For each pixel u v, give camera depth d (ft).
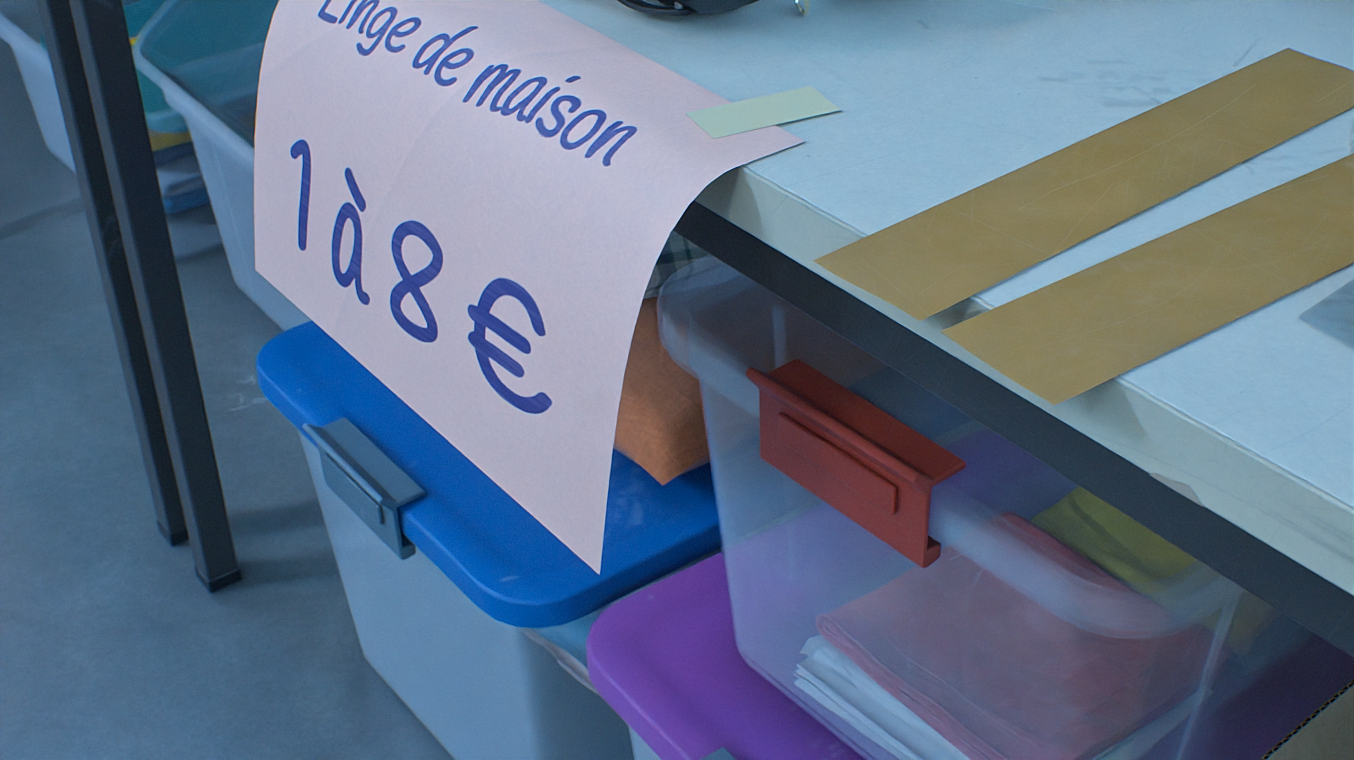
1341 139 2.048
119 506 5.452
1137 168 1.987
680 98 2.164
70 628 4.982
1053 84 2.188
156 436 5.070
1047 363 1.655
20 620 5.014
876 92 2.177
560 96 2.195
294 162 2.625
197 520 4.951
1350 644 1.617
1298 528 1.522
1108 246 1.846
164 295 4.560
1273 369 1.646
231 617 5.010
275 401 4.217
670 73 2.228
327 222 2.575
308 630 4.959
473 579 3.588
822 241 1.936
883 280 1.788
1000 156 2.025
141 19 7.370
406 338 2.453
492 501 3.819
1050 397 1.608
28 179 7.331
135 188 4.372
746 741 3.208
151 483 5.208
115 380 6.046
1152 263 1.808
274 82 2.641
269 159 2.692
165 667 4.841
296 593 5.093
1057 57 2.258
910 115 2.120
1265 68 2.211
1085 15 2.373
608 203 2.067
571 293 2.108
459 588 3.660
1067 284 1.776
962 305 1.781
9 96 8.033
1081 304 1.743
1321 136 2.055
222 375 6.062
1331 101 2.127
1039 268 1.810
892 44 2.301
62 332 6.314
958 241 1.853
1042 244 1.845
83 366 6.124
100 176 4.600
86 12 4.094
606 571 3.593
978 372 1.912
